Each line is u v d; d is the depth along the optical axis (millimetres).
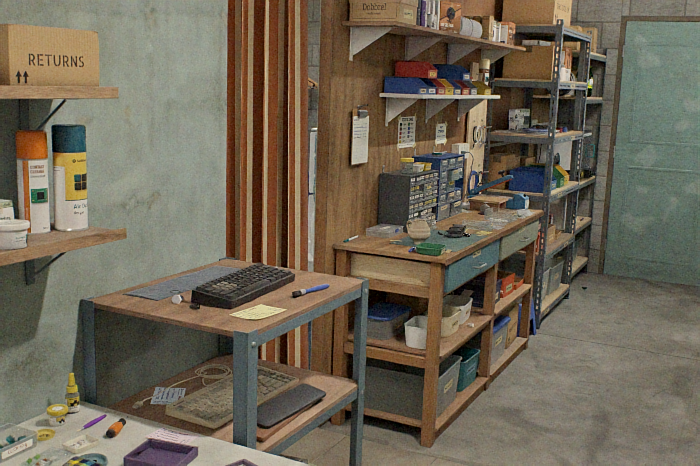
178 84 1981
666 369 4353
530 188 4947
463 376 3728
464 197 4606
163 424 1674
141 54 1852
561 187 5256
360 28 3270
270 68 3206
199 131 2077
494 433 3473
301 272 2106
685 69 6056
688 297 5923
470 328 3664
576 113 5618
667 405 3847
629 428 3569
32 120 1597
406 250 3278
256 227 3419
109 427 1604
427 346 3245
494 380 4105
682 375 4267
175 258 2050
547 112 6388
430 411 3283
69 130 1544
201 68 2053
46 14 1596
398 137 3838
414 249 3303
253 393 1617
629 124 6301
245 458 1537
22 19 1546
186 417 1810
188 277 2001
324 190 3278
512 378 4142
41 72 1415
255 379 1617
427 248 3186
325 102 3215
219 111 2142
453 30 3811
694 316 5418
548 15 4746
